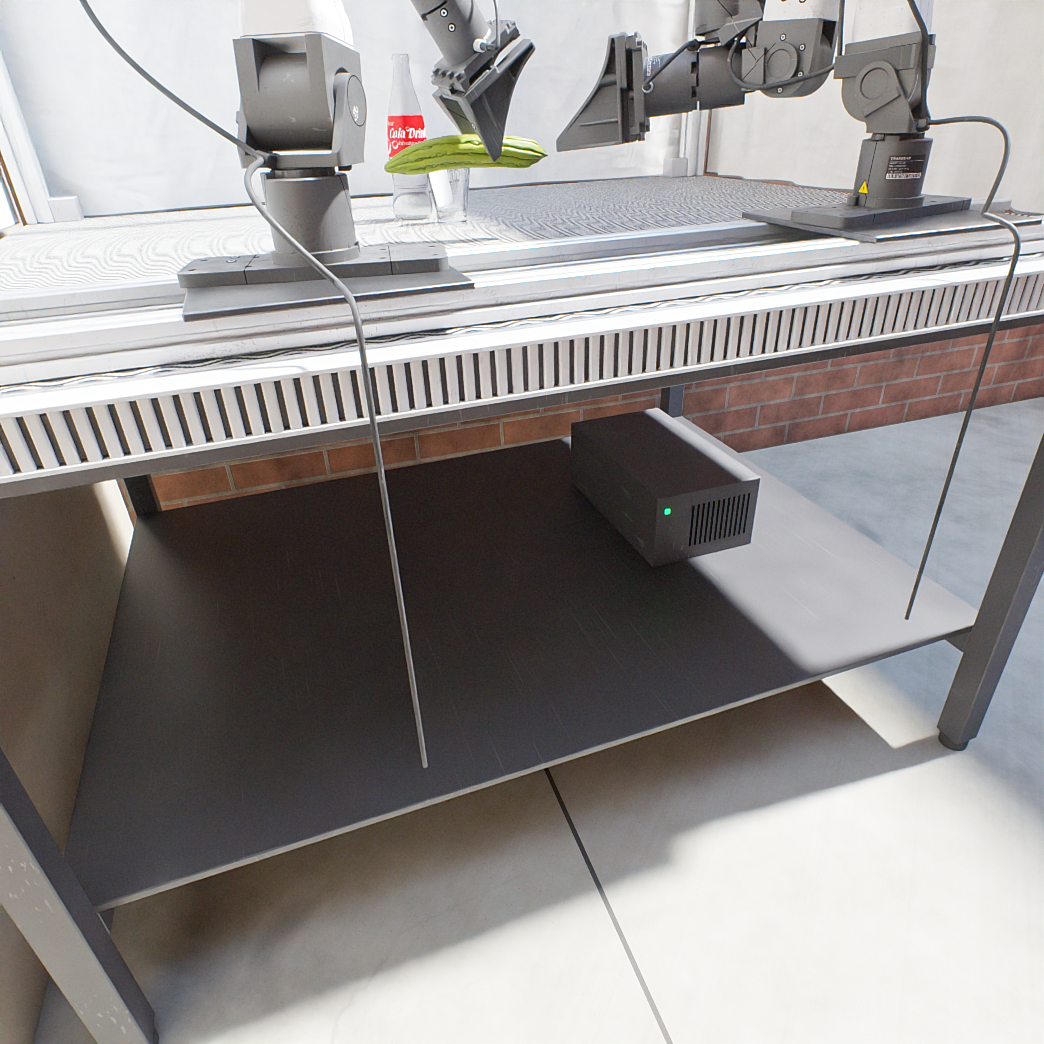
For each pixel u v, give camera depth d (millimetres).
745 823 1053
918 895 951
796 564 1221
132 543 1353
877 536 1721
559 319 551
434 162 828
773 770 1134
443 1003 855
